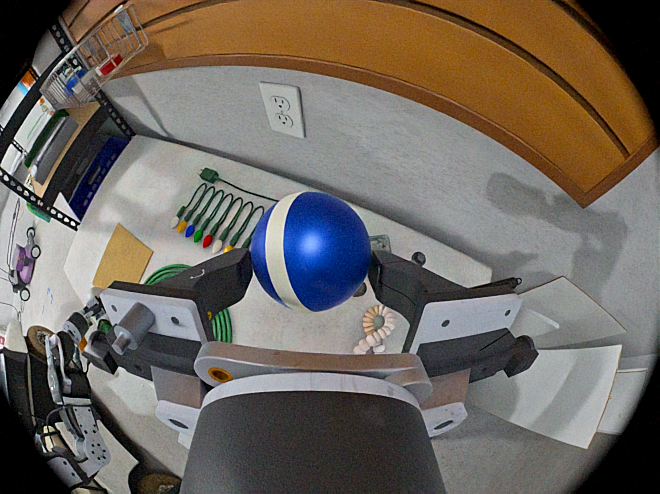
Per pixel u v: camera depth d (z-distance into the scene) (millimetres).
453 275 441
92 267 470
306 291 110
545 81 106
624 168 84
